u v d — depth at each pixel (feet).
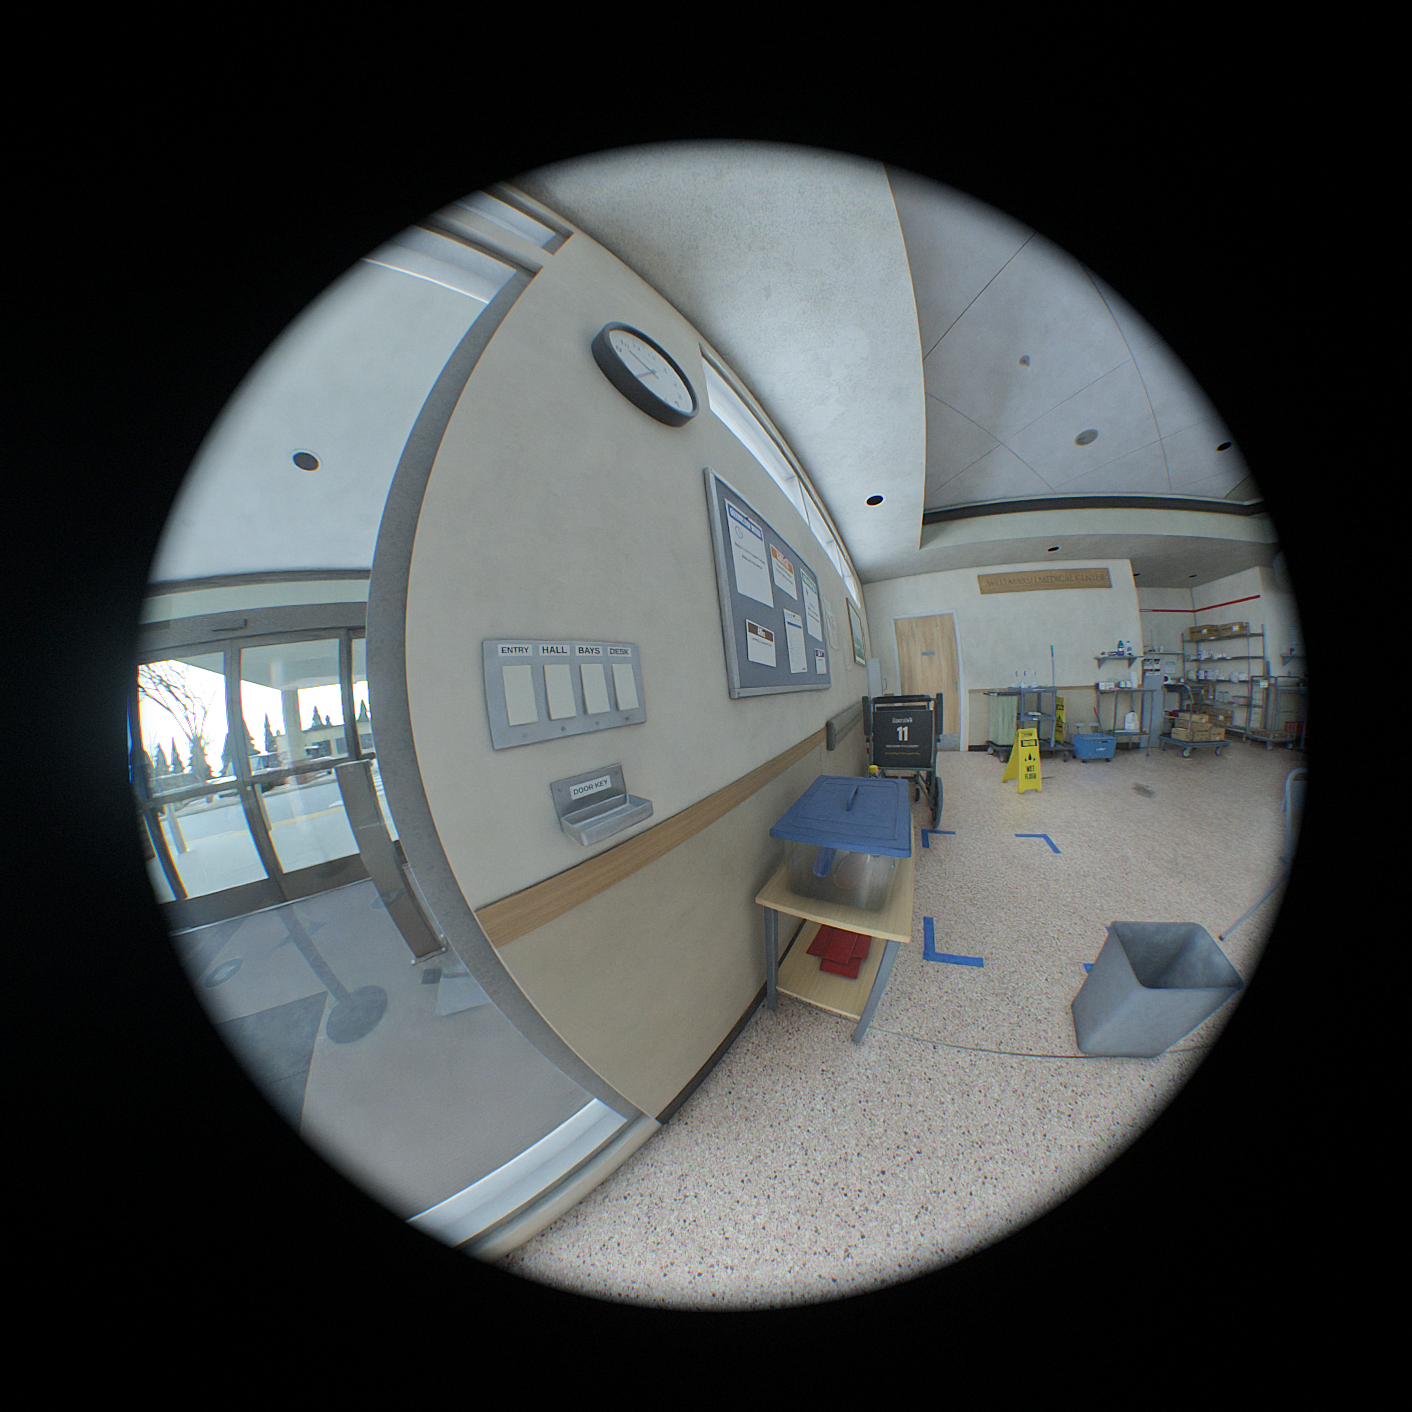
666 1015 1.194
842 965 2.170
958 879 3.446
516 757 0.787
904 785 2.229
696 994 1.437
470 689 0.663
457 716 0.630
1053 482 3.440
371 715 0.447
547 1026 0.706
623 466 1.069
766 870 2.279
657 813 1.304
